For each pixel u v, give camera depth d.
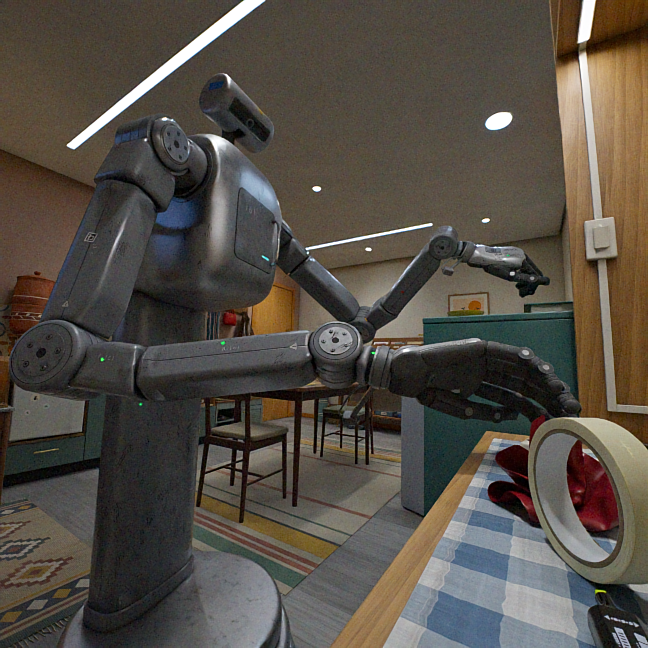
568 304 0.689
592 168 0.608
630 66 0.599
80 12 1.452
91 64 1.724
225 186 0.764
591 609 0.154
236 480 2.449
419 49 1.599
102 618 0.726
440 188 2.875
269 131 0.976
